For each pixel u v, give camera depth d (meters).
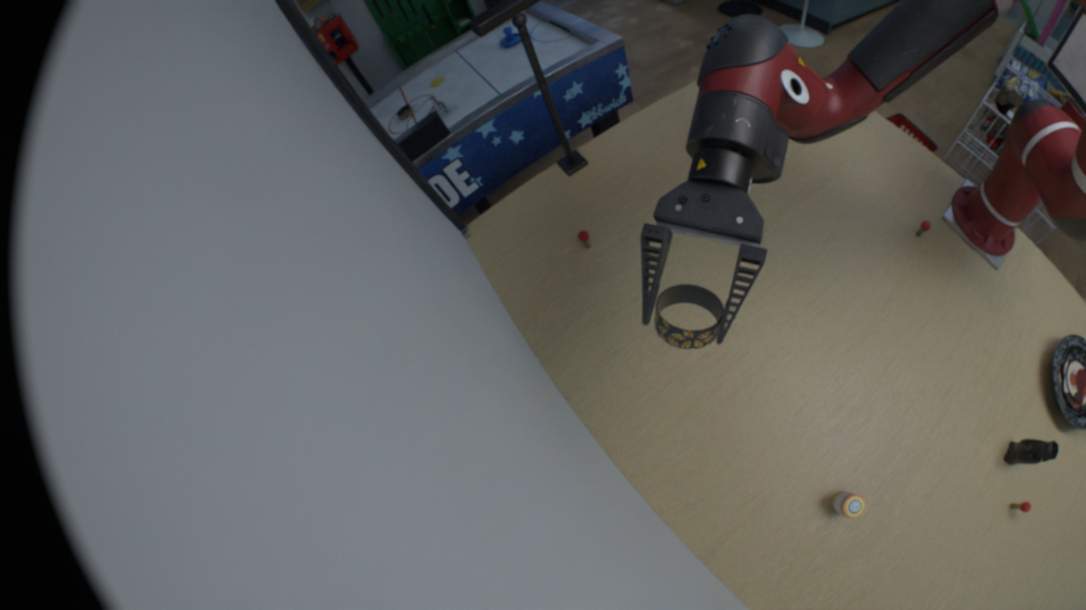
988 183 0.630
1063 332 0.580
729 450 0.567
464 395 0.273
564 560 0.202
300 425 0.095
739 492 0.533
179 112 0.072
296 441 0.088
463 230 0.787
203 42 0.092
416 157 0.917
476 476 0.199
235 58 0.133
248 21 0.159
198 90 0.088
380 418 0.151
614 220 0.789
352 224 0.256
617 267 0.737
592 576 0.212
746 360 0.636
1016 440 0.498
